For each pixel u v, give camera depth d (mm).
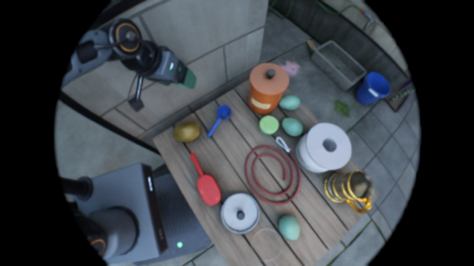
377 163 1180
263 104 541
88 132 1274
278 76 499
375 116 1326
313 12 1441
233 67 651
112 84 386
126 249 399
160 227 492
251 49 624
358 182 473
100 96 387
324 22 1414
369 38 1144
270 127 574
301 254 460
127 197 476
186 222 831
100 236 297
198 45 462
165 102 573
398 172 1150
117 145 1235
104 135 1264
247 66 704
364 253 959
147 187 505
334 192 485
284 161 559
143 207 468
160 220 509
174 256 772
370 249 964
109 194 478
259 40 607
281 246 470
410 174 1139
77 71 182
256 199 518
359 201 510
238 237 480
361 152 1213
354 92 1403
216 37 477
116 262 406
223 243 474
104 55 216
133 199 475
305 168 551
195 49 468
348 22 1215
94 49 204
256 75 501
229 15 436
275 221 495
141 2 276
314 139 485
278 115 619
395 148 1221
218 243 474
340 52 1442
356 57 1356
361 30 1162
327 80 1443
